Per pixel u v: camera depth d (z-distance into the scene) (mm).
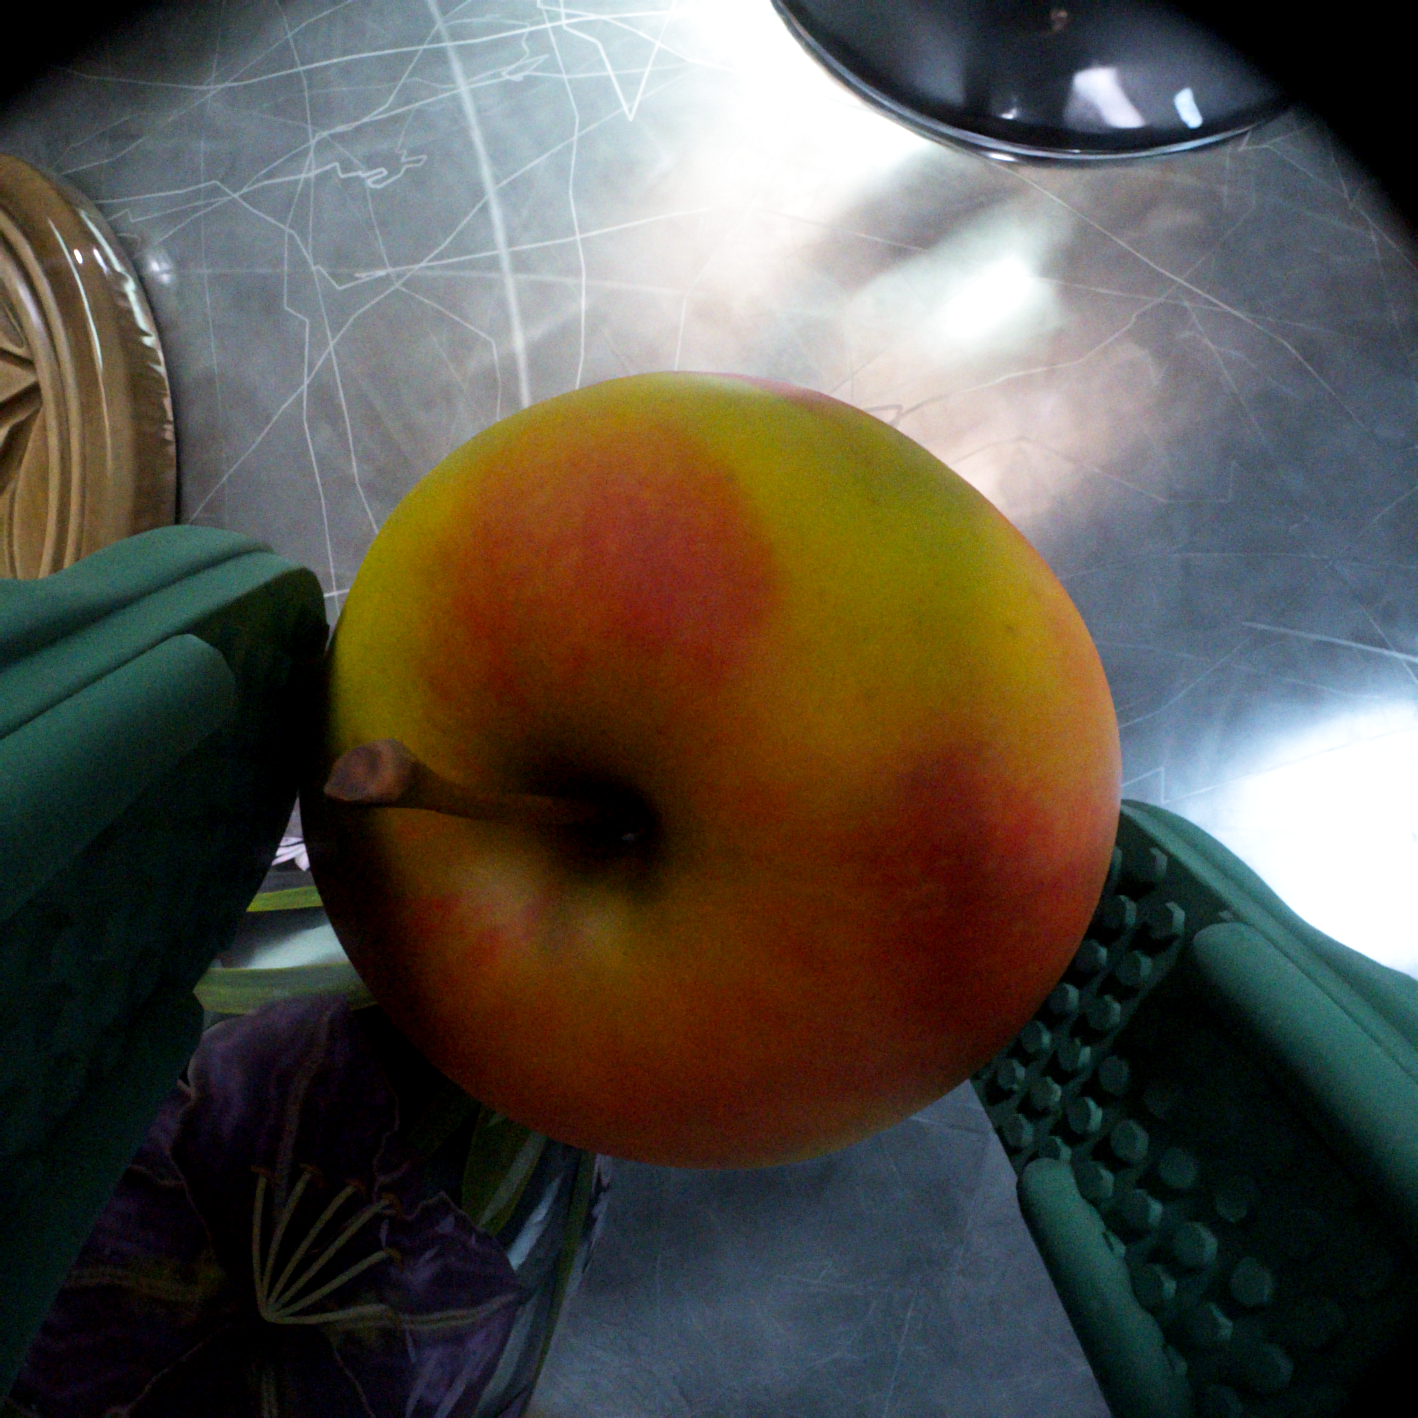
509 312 92
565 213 88
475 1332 68
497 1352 70
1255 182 71
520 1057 51
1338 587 78
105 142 98
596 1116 52
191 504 107
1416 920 83
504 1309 73
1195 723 85
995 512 50
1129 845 61
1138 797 88
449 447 97
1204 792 86
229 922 56
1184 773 86
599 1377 126
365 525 102
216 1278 51
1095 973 60
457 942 51
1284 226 71
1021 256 78
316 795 54
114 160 98
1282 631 81
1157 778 87
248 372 101
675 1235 116
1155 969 55
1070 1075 60
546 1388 130
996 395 82
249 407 102
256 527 106
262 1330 51
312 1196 60
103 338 94
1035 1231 55
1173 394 78
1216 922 50
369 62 88
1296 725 82
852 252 82
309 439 101
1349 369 73
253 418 102
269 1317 52
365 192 92
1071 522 83
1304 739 82
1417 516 74
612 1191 117
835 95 79
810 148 81
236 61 92
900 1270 109
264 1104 63
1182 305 76
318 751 54
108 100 97
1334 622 79
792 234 83
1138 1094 53
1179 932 53
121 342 95
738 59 80
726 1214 113
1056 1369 107
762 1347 117
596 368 91
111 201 100
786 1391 118
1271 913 50
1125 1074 54
